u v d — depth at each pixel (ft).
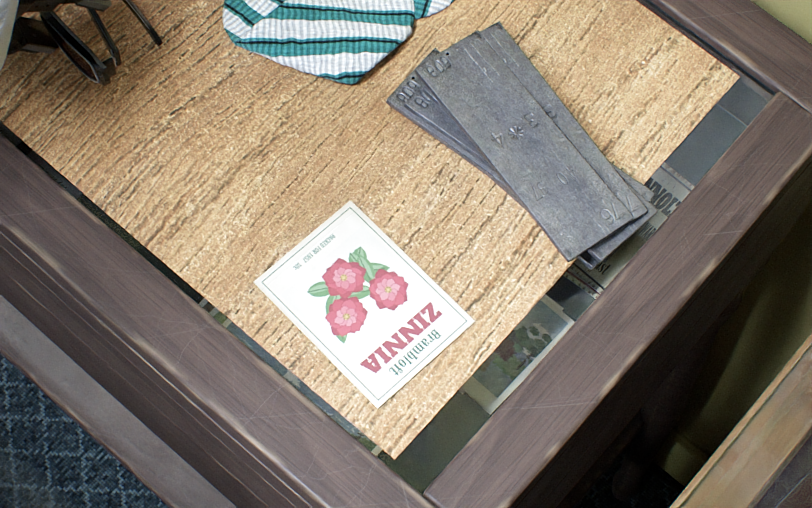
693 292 3.551
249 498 3.821
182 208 3.632
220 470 3.824
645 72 3.792
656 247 3.588
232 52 3.795
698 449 6.166
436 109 3.670
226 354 3.471
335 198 3.648
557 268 3.589
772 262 4.852
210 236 3.606
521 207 3.647
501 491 3.361
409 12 3.818
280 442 3.395
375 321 3.523
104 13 3.833
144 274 3.542
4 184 3.623
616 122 3.737
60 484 6.408
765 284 4.972
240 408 3.423
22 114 3.721
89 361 4.007
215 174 3.667
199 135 3.706
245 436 3.401
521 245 3.609
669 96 3.768
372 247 3.592
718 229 3.608
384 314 3.529
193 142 3.698
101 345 3.762
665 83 3.781
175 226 3.614
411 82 3.715
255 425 3.409
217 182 3.659
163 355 3.468
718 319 4.764
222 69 3.776
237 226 3.616
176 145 3.695
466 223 3.629
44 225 3.585
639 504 6.416
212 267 3.576
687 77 3.789
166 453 5.585
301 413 3.421
